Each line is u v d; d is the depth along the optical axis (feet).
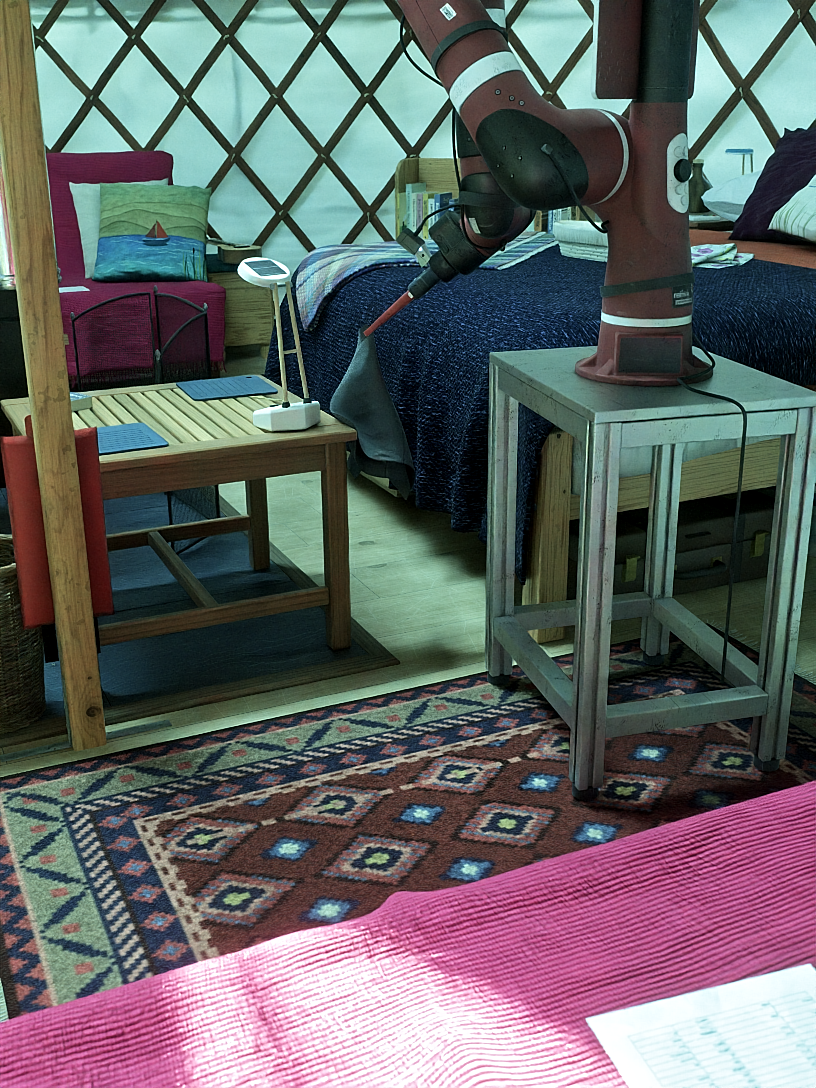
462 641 7.907
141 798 6.106
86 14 17.424
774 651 6.027
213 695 7.122
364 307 9.668
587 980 3.037
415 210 16.480
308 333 10.817
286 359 11.410
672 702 6.037
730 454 8.100
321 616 8.231
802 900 3.334
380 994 2.993
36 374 5.893
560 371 6.165
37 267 5.744
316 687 7.296
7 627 6.499
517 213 6.497
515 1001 2.966
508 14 16.038
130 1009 2.919
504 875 3.433
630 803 6.027
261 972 3.054
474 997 2.979
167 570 9.075
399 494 10.457
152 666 7.514
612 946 3.158
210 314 14.958
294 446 7.090
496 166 5.472
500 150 5.421
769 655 6.071
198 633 7.981
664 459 7.019
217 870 5.524
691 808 5.979
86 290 14.686
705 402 5.498
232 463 7.035
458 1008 2.934
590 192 5.635
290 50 17.377
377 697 7.104
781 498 5.834
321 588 7.570
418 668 7.532
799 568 5.900
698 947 3.152
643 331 5.851
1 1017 4.641
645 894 3.364
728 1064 2.764
